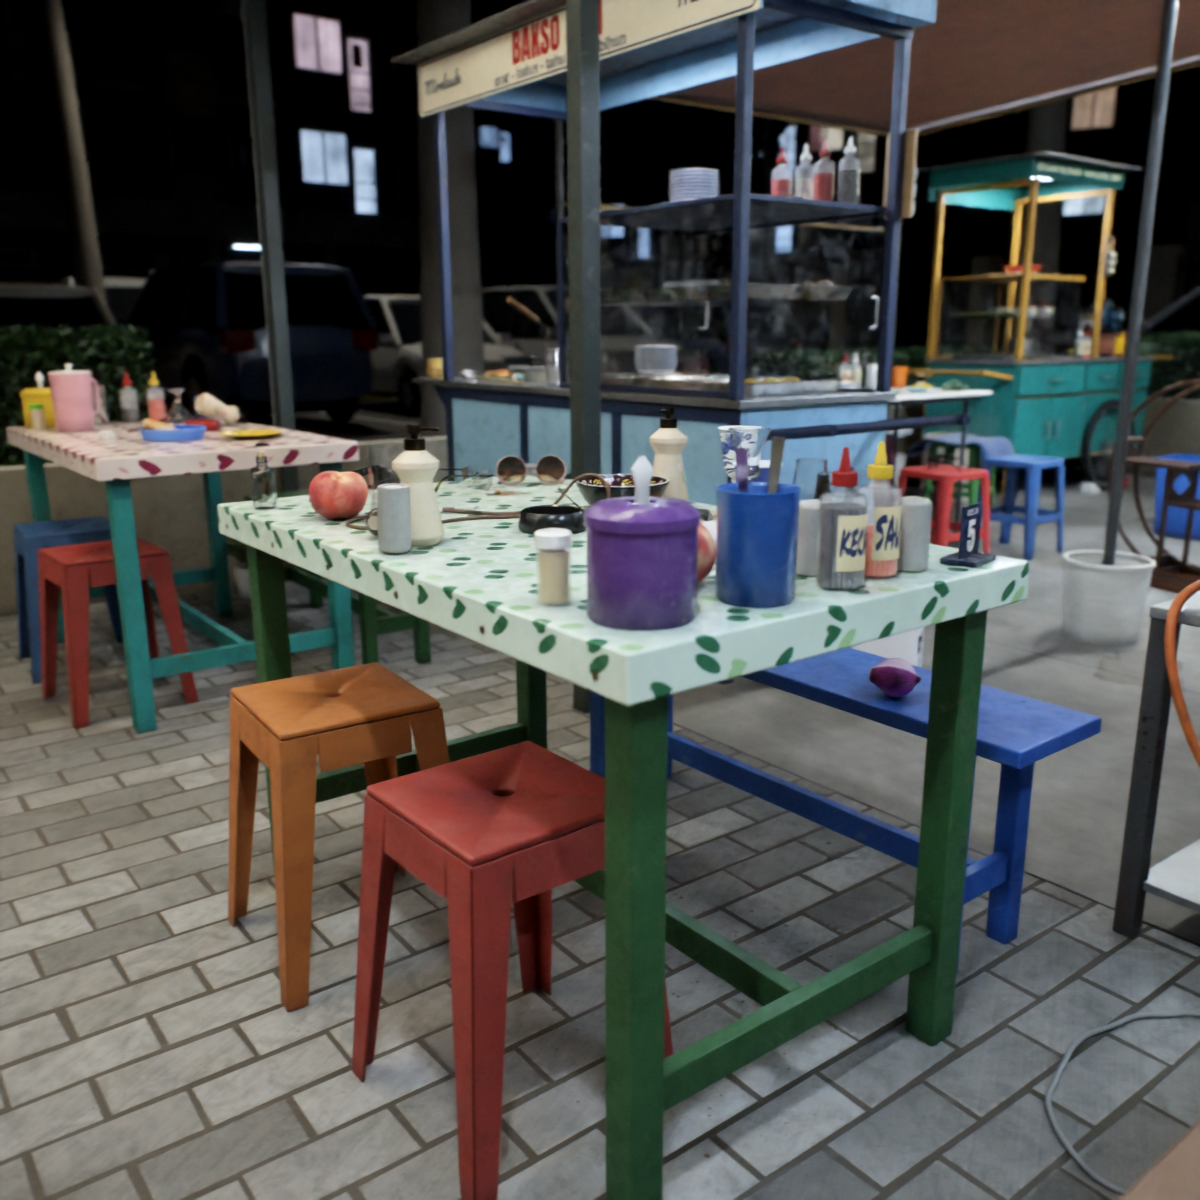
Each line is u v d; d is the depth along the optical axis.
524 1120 1.477
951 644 1.484
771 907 2.016
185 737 2.877
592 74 2.654
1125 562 3.755
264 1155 1.416
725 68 3.628
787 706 3.088
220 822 2.377
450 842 1.297
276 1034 1.658
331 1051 1.620
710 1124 1.467
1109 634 3.666
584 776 1.486
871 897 2.050
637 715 1.123
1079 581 3.681
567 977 1.803
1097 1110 1.491
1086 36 4.698
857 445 3.234
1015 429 6.441
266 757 1.711
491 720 2.990
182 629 3.089
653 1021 1.228
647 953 1.200
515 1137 1.447
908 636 3.062
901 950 1.540
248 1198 1.347
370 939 1.486
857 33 3.196
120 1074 1.570
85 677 2.932
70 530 3.342
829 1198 1.342
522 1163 1.402
